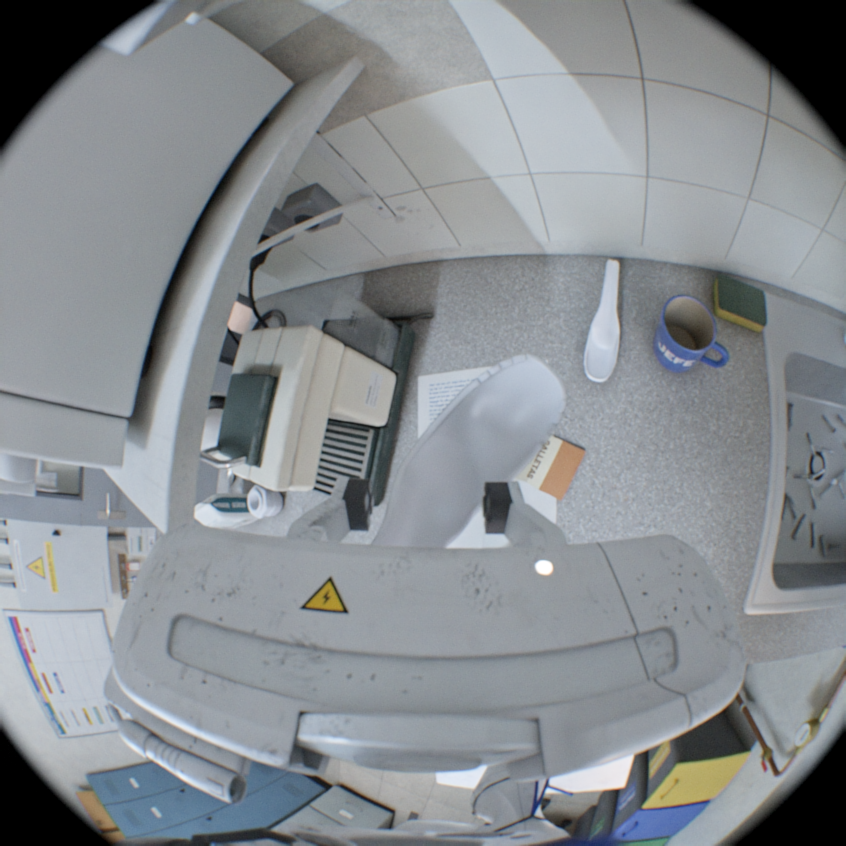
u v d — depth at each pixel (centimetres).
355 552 10.1
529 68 16.3
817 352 25.4
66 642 78.0
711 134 14.0
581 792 89.9
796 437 37.8
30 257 6.0
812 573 26.5
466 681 6.7
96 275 10.7
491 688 6.5
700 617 6.7
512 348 50.5
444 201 41.3
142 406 17.1
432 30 13.3
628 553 9.6
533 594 8.6
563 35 10.7
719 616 6.3
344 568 9.5
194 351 14.4
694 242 32.7
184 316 15.6
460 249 54.1
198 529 10.3
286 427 36.2
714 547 33.4
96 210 9.0
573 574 9.1
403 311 60.1
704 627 6.3
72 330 10.2
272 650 7.1
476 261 55.1
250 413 36.7
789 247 20.6
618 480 41.5
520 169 32.0
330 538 13.3
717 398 35.8
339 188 39.9
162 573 8.3
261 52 13.8
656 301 41.0
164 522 13.7
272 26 10.3
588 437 44.1
